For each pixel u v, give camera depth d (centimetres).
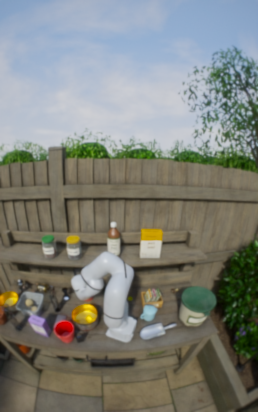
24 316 76.0
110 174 99.2
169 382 90.8
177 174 102.7
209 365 90.1
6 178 90.9
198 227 116.8
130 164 98.1
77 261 90.4
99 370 89.7
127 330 71.5
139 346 67.9
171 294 106.3
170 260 94.6
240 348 80.9
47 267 112.9
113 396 78.0
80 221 107.1
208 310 69.7
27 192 93.6
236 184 108.7
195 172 102.9
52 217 104.2
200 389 77.1
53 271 118.0
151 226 112.1
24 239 100.4
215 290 144.7
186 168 102.3
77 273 120.2
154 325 78.5
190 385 83.9
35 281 104.8
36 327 64.6
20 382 68.8
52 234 101.2
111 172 98.8
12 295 85.7
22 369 83.6
